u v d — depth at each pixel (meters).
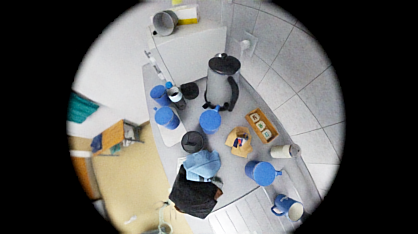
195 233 0.269
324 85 0.154
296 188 0.298
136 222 0.909
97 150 0.877
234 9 0.256
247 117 0.406
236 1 0.224
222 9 0.277
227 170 0.357
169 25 0.299
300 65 0.190
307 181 0.294
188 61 0.384
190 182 0.287
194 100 0.483
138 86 0.803
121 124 0.990
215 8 0.327
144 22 0.397
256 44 0.286
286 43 0.191
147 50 0.569
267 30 0.215
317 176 0.245
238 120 0.430
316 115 0.205
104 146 0.899
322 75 0.149
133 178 1.152
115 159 1.263
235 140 0.355
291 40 0.174
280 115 0.354
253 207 0.293
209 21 0.327
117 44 0.419
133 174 1.174
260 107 0.447
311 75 0.175
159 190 1.091
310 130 0.240
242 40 0.324
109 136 0.949
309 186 0.285
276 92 0.323
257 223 0.264
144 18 0.377
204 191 0.272
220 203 0.312
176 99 0.370
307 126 0.248
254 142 0.389
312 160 0.258
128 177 1.157
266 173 0.255
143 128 1.432
